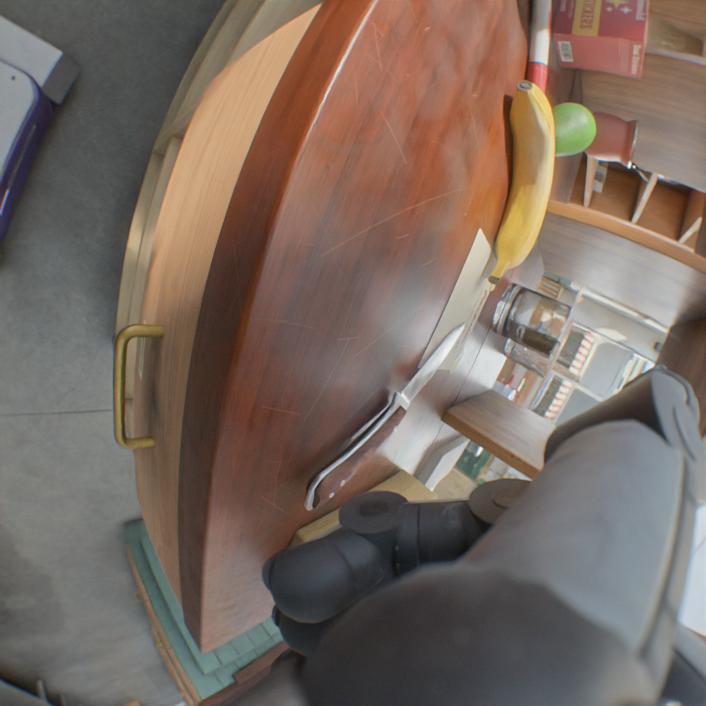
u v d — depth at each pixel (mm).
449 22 95
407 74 98
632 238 234
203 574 151
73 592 807
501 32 123
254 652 750
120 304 646
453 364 312
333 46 79
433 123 125
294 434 157
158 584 801
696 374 235
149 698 1788
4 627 468
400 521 78
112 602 1029
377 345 180
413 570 72
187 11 423
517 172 213
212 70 375
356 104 91
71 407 689
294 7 232
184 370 154
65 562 758
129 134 527
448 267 205
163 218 227
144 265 445
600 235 271
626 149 278
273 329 116
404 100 105
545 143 174
